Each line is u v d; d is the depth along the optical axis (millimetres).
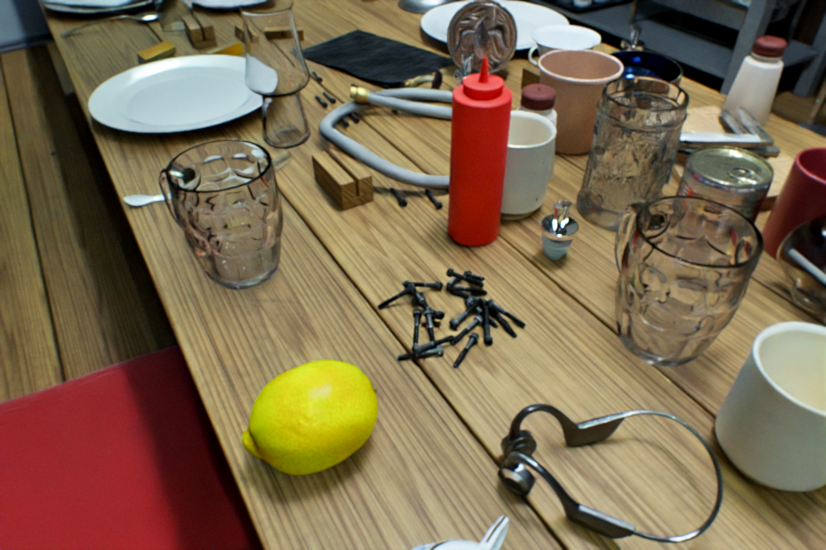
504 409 476
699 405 481
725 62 2460
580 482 427
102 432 778
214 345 530
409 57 1031
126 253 1857
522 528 402
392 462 441
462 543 348
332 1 1284
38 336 955
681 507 412
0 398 862
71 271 1076
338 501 418
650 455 443
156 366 862
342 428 399
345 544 395
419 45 1082
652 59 906
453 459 442
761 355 422
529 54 931
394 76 965
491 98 537
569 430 438
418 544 394
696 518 406
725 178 534
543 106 666
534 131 663
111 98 883
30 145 1434
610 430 445
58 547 666
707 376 499
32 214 1258
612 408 475
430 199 703
